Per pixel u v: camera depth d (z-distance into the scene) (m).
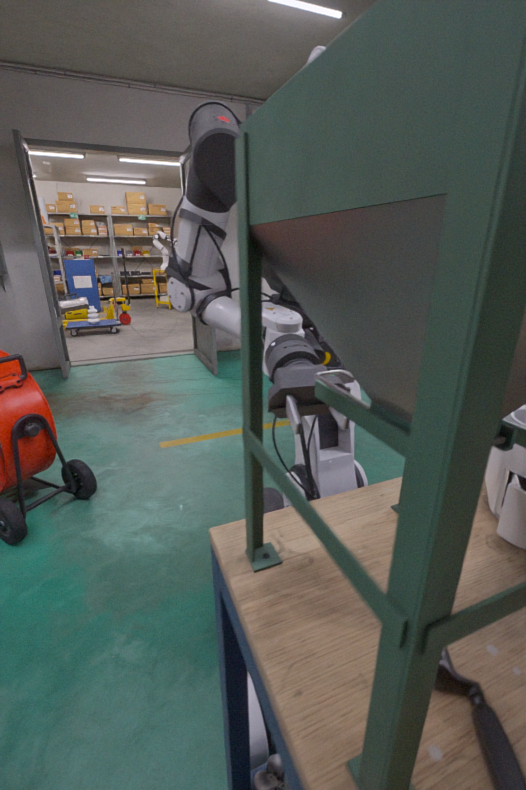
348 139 0.192
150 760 0.927
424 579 0.181
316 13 2.482
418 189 0.155
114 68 3.229
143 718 1.010
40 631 1.241
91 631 1.240
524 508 0.479
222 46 2.883
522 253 0.132
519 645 0.378
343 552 0.245
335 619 0.405
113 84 3.402
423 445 0.169
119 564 1.504
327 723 0.316
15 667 1.134
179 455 2.300
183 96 3.646
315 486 0.863
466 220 0.134
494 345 0.142
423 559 0.179
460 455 0.157
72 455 2.303
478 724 0.304
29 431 1.566
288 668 0.357
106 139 3.531
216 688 1.078
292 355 0.605
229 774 0.720
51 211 8.299
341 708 0.326
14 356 1.574
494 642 0.381
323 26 2.627
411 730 0.230
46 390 3.370
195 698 1.054
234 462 2.223
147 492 1.950
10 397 1.568
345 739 0.306
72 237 9.022
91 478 1.825
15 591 1.386
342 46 0.186
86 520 1.749
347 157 0.195
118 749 0.947
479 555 0.489
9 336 3.762
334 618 0.406
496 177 0.122
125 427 2.664
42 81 3.231
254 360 0.403
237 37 2.761
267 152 0.279
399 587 0.200
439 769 0.288
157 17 2.521
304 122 0.227
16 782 0.889
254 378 0.410
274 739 0.357
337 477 0.876
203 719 1.007
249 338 0.370
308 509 0.286
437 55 0.139
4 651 1.179
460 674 0.352
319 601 0.425
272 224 0.291
